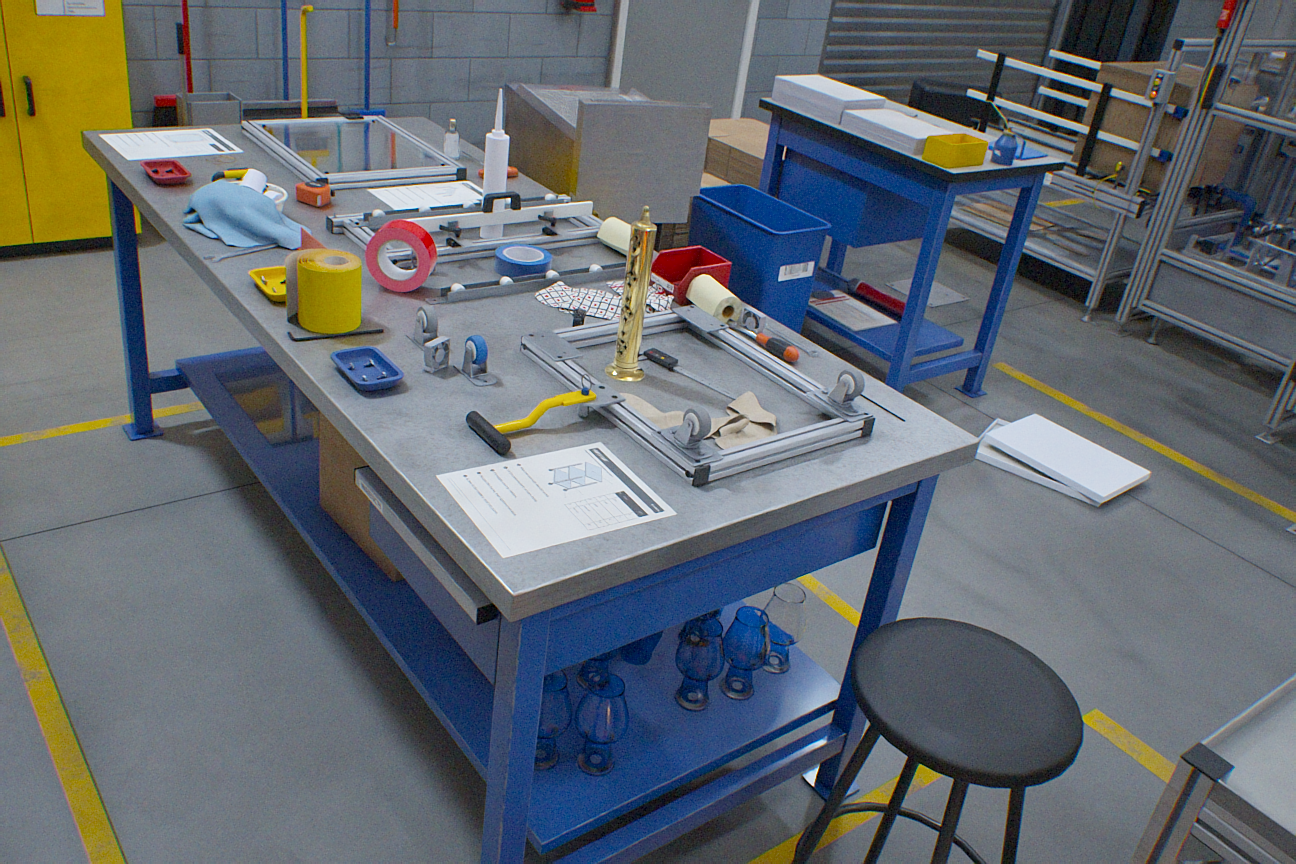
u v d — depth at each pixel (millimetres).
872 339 3906
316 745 2239
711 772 2315
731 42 6124
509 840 1678
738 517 1610
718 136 4517
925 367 3878
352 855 2022
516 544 1479
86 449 3059
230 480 3019
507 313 2139
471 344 1864
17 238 4038
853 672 1652
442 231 2487
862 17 6774
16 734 2164
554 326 2114
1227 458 3953
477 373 1887
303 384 1844
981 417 3984
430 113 5272
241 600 2595
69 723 2205
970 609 2944
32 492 2855
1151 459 3867
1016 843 1754
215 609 2556
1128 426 4080
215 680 2360
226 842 2012
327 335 1942
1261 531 3521
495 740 1606
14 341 3541
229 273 2132
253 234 2296
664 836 1967
